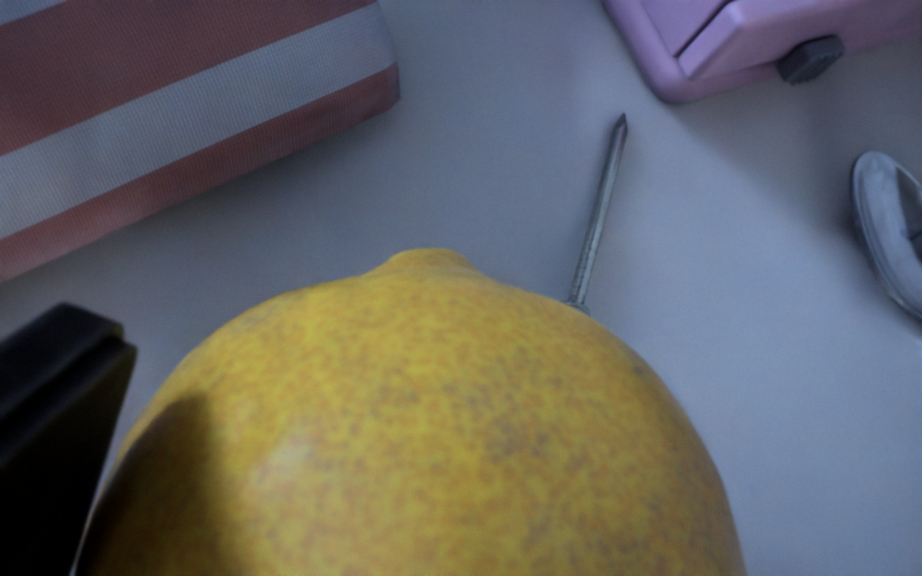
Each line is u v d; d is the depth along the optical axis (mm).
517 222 159
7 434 55
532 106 170
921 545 162
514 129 167
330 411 69
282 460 67
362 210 150
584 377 77
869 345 176
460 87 166
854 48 195
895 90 208
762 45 164
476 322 77
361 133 156
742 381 162
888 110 204
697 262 169
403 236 151
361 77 141
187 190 130
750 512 153
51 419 58
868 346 175
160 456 73
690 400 157
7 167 110
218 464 70
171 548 67
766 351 167
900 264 185
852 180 176
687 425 83
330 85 137
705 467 80
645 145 176
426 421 68
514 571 62
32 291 128
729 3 154
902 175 183
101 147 117
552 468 68
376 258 148
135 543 70
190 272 136
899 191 184
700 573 71
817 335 172
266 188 146
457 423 68
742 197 179
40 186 114
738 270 172
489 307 80
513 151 165
